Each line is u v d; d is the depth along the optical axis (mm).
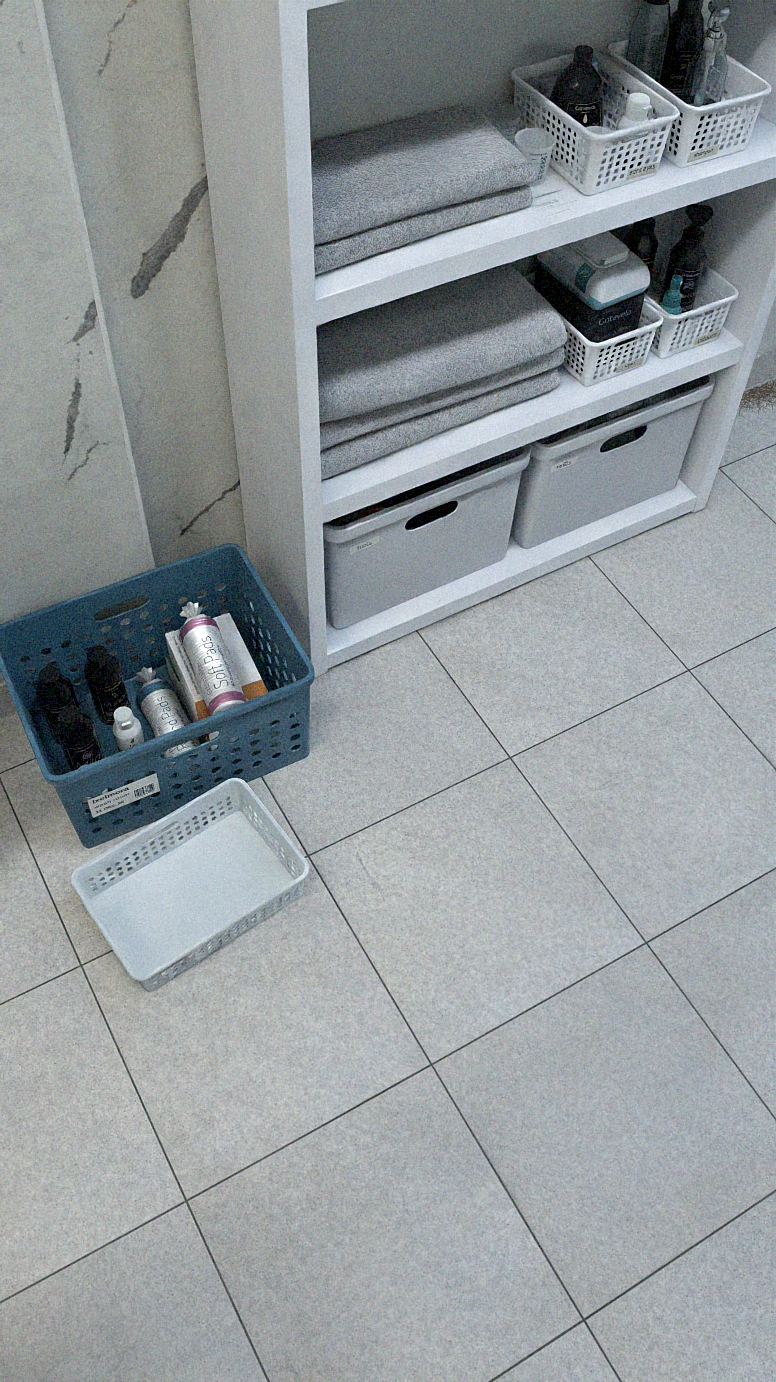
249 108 1190
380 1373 1307
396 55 1383
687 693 1879
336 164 1371
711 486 2074
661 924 1642
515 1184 1432
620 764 1797
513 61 1472
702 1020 1561
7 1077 1496
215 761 1672
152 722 1775
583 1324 1341
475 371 1583
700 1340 1332
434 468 1651
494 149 1402
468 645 1927
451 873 1682
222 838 1705
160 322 1515
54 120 1189
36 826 1713
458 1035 1543
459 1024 1551
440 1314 1345
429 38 1388
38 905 1639
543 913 1648
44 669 1689
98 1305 1342
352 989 1577
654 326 1697
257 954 1604
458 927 1633
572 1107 1489
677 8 1490
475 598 1951
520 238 1409
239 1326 1333
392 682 1880
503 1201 1420
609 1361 1319
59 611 1688
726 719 1850
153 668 1876
